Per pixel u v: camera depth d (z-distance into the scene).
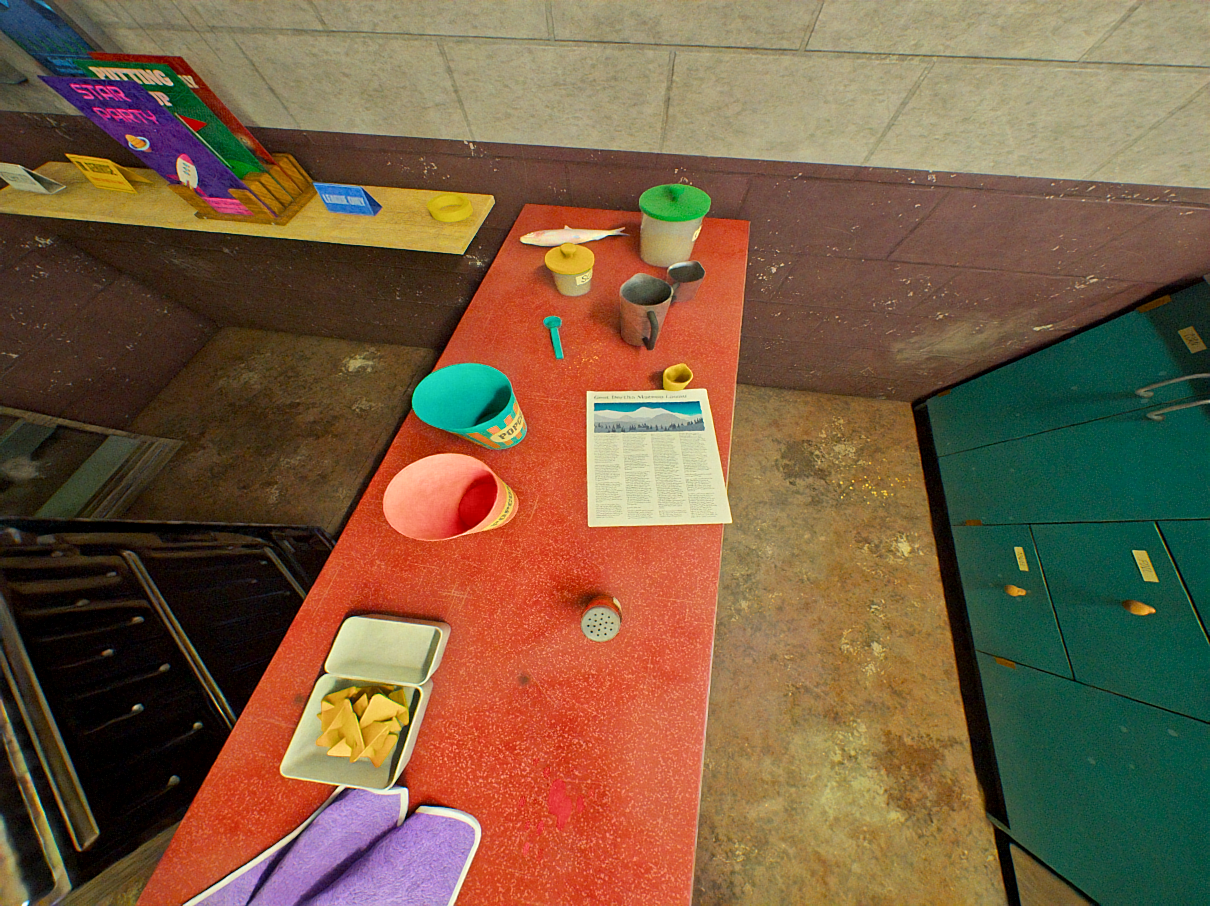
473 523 0.517
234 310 1.697
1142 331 0.893
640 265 0.764
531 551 0.501
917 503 1.412
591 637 0.373
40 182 0.933
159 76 0.635
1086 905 0.796
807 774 1.052
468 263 1.143
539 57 0.613
